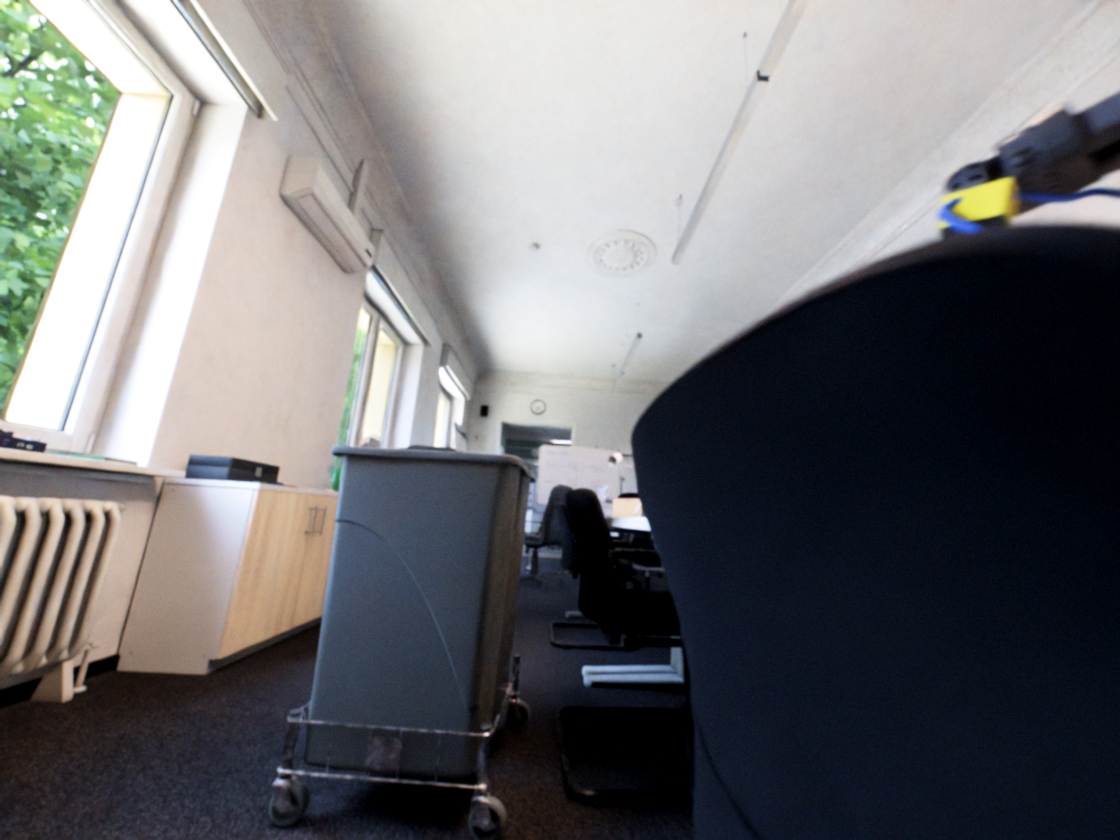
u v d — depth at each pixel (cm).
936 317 11.6
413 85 268.0
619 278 466.5
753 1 215.4
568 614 287.8
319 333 282.6
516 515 128.7
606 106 274.3
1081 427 9.3
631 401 798.2
